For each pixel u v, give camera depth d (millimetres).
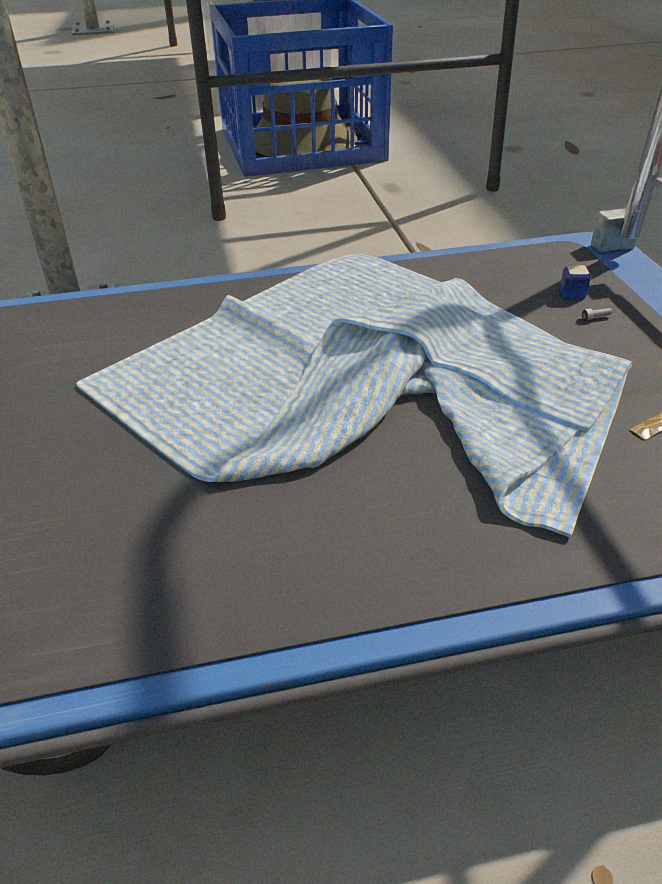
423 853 596
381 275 961
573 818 615
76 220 1535
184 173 1724
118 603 574
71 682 523
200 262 1383
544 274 964
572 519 625
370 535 623
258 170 1700
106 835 611
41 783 645
